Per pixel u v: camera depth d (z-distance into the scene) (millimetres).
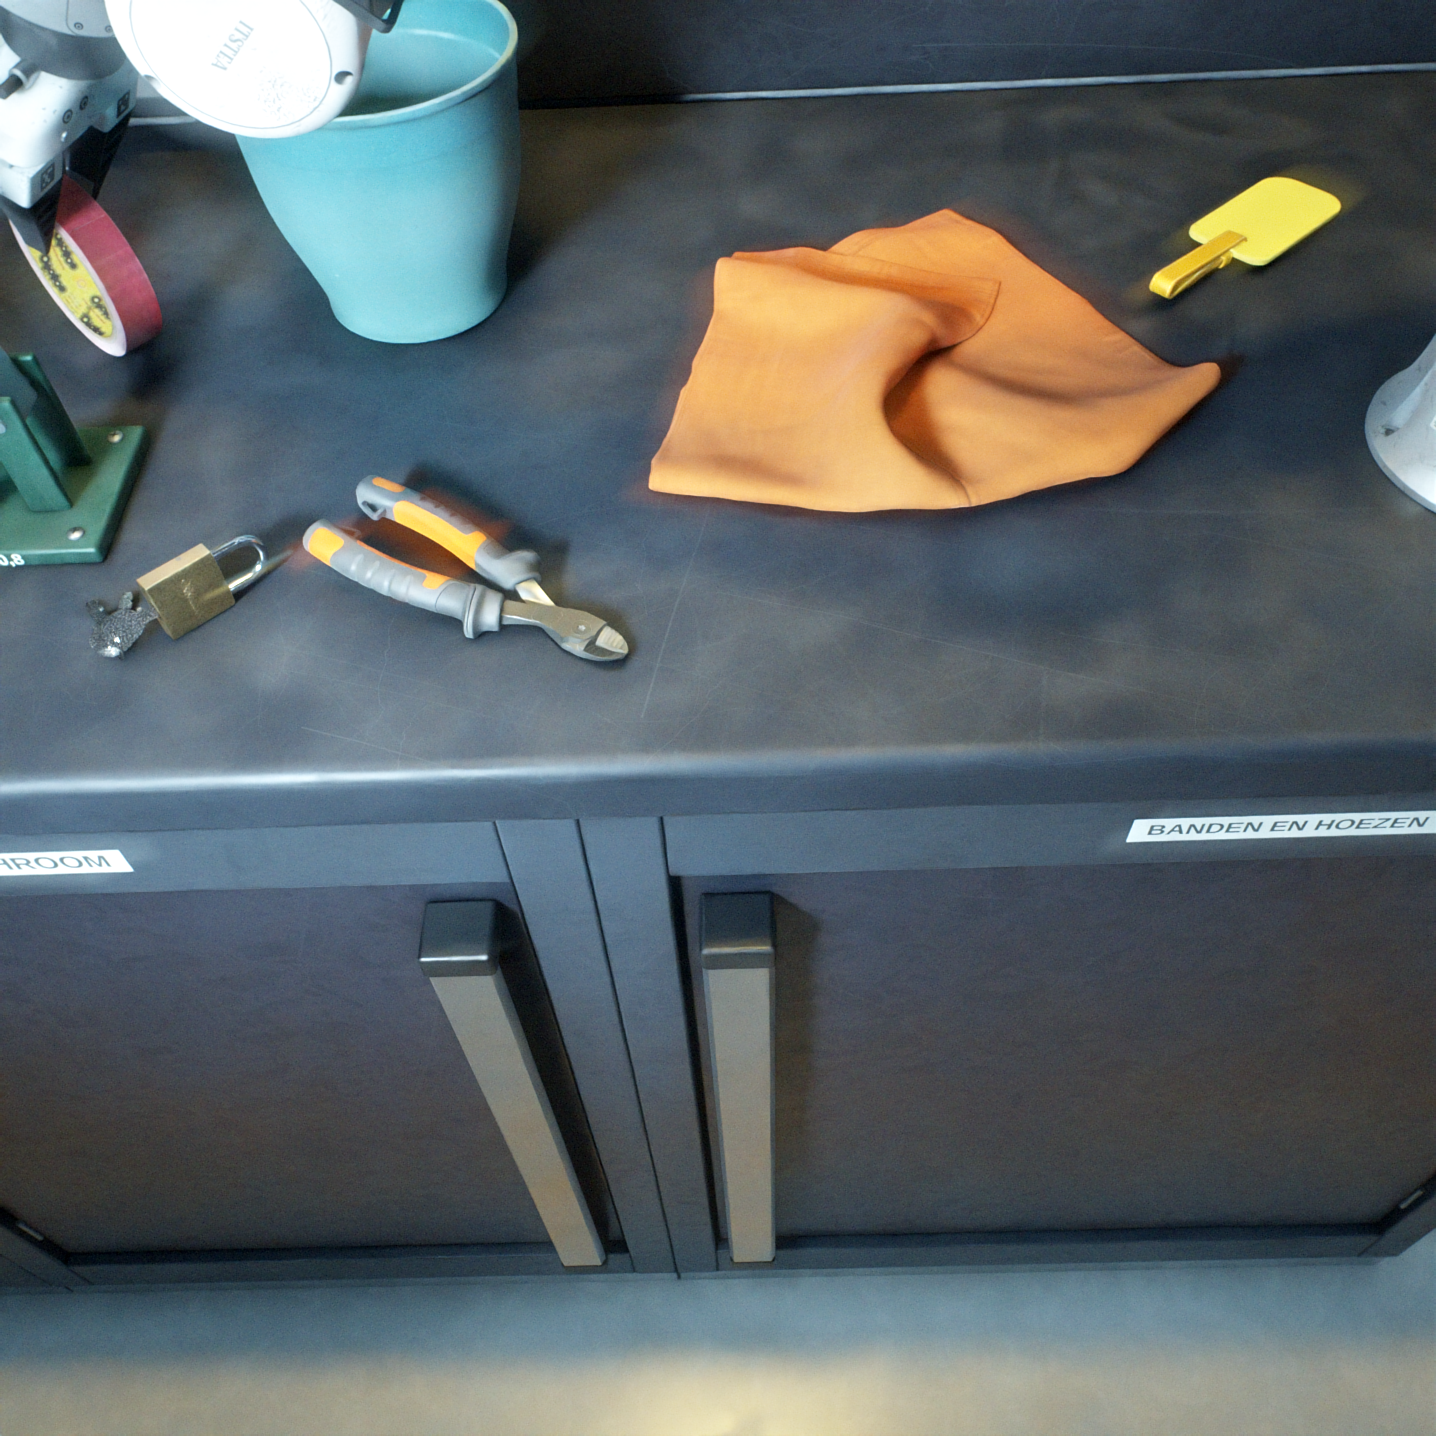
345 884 745
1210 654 667
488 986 784
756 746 642
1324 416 777
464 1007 807
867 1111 1063
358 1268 1372
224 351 857
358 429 803
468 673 678
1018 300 854
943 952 843
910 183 952
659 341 846
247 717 665
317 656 689
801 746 641
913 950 840
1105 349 819
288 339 863
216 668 687
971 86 1059
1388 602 685
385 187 740
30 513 749
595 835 705
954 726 645
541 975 864
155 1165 1145
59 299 859
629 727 652
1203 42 1012
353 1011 902
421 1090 1016
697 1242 1308
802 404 787
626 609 702
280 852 717
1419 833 715
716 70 1025
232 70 522
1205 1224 1320
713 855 724
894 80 1033
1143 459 760
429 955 758
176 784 646
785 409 790
